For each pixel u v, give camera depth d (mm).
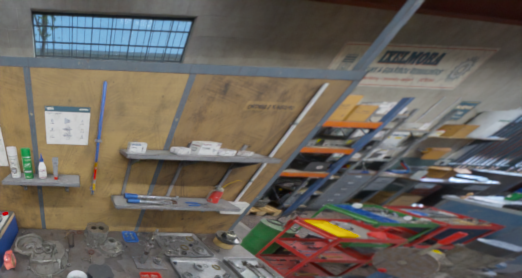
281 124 1007
